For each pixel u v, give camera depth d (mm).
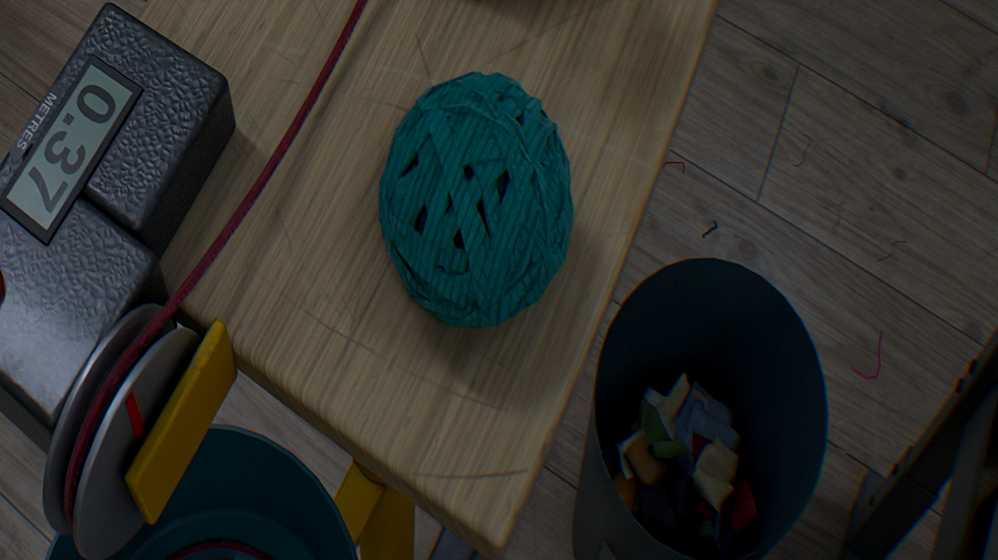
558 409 389
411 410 404
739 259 1244
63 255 439
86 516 399
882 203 1213
